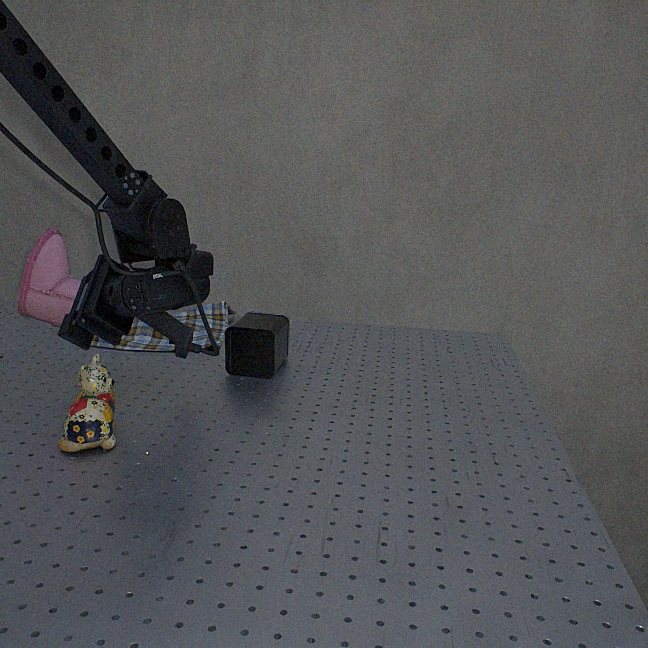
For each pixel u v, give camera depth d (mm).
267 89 1360
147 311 814
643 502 1526
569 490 703
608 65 1278
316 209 1419
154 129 1409
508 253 1400
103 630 483
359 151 1375
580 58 1280
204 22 1337
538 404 932
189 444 774
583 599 535
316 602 520
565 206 1361
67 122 658
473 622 505
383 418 866
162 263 854
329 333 1229
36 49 615
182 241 812
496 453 780
